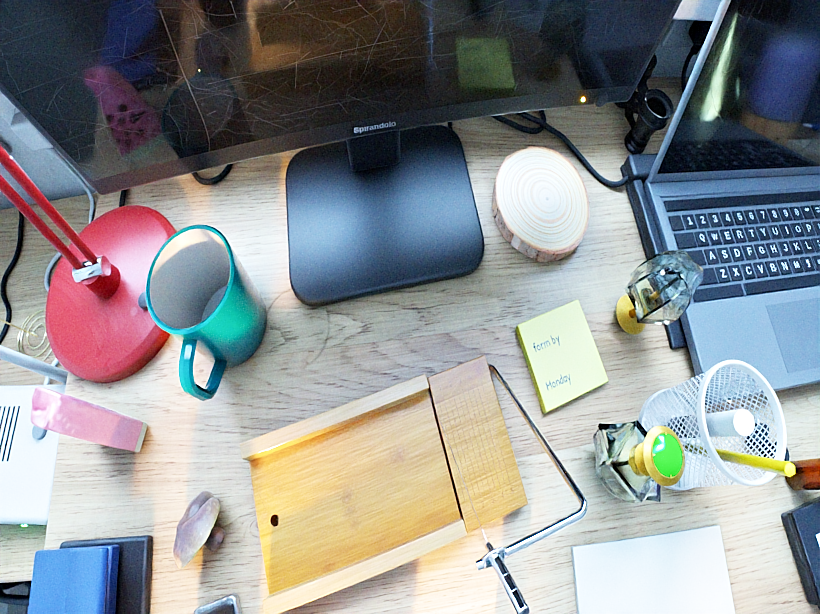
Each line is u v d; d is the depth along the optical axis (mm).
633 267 430
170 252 327
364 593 332
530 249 418
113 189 317
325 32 253
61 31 208
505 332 405
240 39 243
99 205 441
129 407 373
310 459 349
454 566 340
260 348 394
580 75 325
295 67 269
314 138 329
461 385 371
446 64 294
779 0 304
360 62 278
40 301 509
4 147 478
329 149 452
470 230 424
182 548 300
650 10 281
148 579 323
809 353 380
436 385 371
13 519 395
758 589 334
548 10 269
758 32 322
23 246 534
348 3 240
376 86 298
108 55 227
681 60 525
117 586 316
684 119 381
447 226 425
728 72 348
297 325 402
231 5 224
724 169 431
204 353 342
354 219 425
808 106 381
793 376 373
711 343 381
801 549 331
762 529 350
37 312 502
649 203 438
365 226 423
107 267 370
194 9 220
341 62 275
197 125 288
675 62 527
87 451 359
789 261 414
